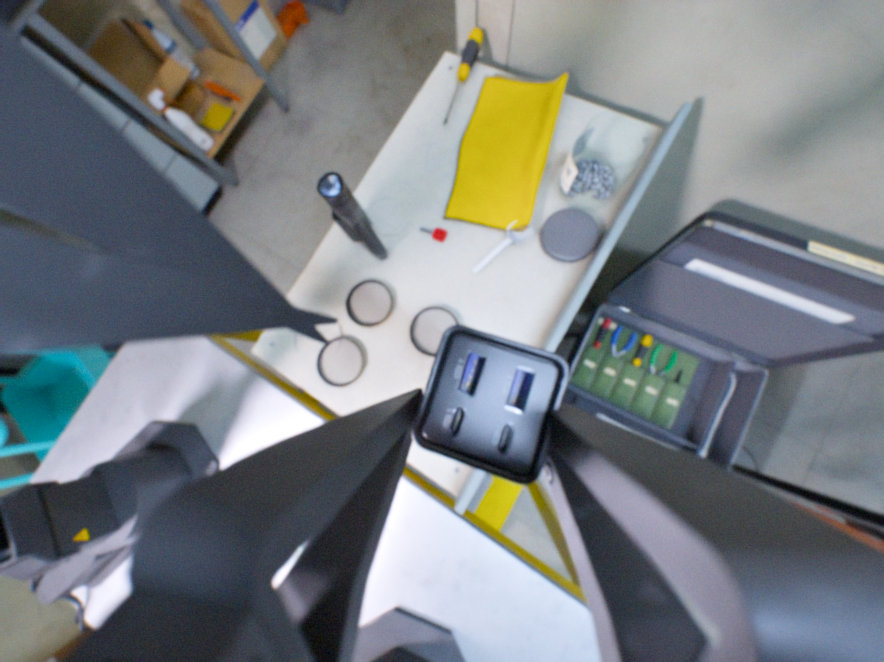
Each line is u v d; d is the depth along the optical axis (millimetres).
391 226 505
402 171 520
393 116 1637
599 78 499
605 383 817
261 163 1706
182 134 1401
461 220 483
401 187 515
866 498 1084
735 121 452
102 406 516
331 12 1825
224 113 1517
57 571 419
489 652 379
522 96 507
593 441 60
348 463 56
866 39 326
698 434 754
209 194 1576
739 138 469
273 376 525
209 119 1525
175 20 1487
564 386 82
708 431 782
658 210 673
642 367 826
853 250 527
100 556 421
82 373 1084
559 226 450
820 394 1155
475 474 375
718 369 791
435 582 401
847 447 1116
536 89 505
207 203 1654
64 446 513
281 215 1628
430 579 402
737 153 489
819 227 523
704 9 369
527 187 465
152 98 1248
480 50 566
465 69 513
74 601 445
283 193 1651
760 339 690
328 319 76
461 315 463
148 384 511
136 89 1473
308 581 62
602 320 861
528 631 377
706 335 758
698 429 761
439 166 511
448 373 85
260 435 468
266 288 61
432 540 410
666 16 392
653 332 829
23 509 317
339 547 67
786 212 530
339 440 61
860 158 415
